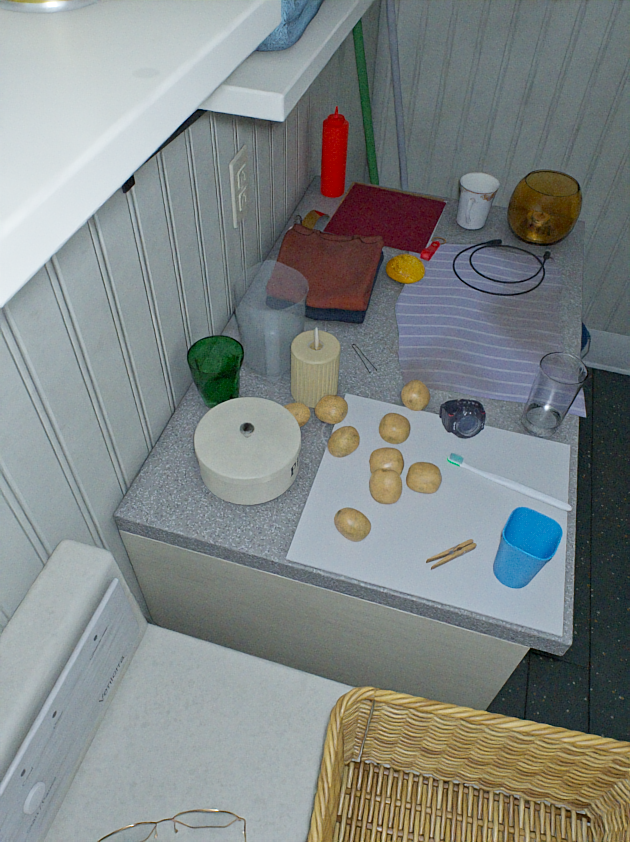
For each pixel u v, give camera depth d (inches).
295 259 47.76
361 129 75.74
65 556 25.57
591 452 85.41
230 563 35.10
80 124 9.41
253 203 45.40
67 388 27.88
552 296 48.57
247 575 35.57
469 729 22.82
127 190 28.39
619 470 83.31
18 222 7.84
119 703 28.34
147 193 30.63
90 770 26.58
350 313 45.26
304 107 51.80
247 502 35.33
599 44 67.17
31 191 8.16
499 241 52.72
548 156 76.74
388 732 24.24
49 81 10.39
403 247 52.20
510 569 31.11
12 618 23.92
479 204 52.26
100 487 33.01
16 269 7.99
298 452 35.24
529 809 26.06
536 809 25.88
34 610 24.06
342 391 41.53
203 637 44.66
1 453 24.52
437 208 56.27
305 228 50.79
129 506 35.34
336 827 25.30
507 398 41.42
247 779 26.51
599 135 73.47
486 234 54.01
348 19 24.96
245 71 20.79
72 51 11.24
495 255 51.92
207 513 35.17
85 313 27.87
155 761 26.86
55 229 8.55
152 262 32.76
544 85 71.40
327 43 22.96
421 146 80.24
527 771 24.15
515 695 64.23
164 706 28.31
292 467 35.33
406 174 77.40
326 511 35.30
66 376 27.59
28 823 23.08
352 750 26.14
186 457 37.67
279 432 35.58
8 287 7.92
